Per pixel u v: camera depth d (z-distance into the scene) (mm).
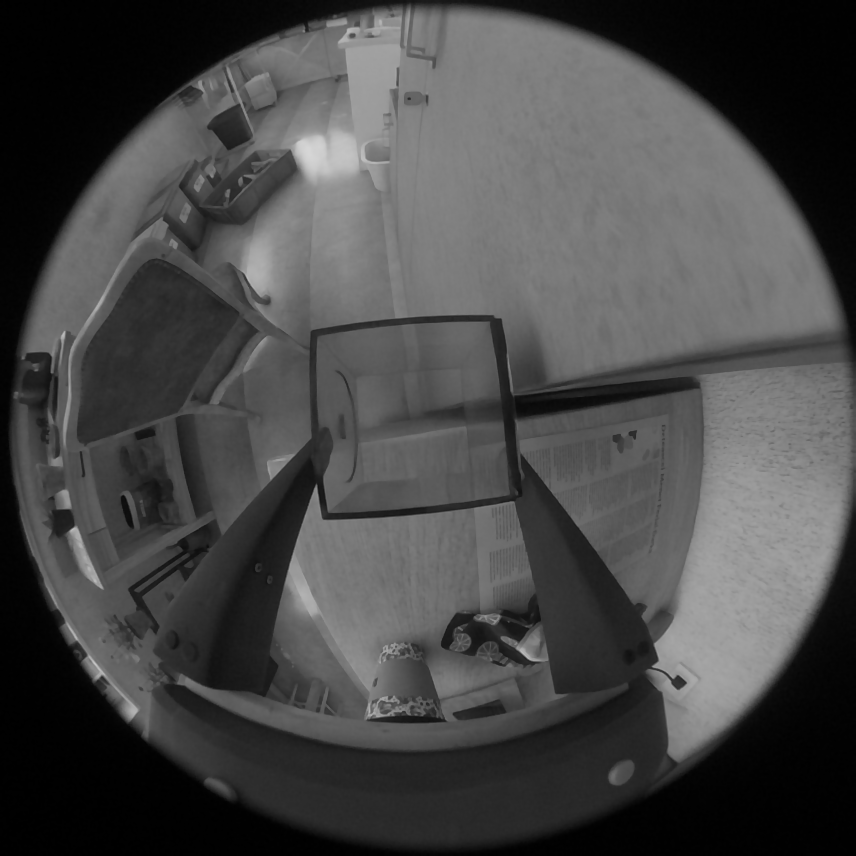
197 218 686
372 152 760
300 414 993
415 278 505
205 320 367
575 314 73
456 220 162
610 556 234
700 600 212
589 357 72
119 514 483
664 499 244
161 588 593
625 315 51
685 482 252
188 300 276
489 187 95
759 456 146
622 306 51
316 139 845
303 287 957
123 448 552
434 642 213
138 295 152
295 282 950
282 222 904
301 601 1028
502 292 125
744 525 160
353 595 199
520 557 216
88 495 225
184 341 340
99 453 417
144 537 613
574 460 217
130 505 493
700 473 259
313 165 880
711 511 237
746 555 142
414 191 304
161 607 528
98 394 148
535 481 91
